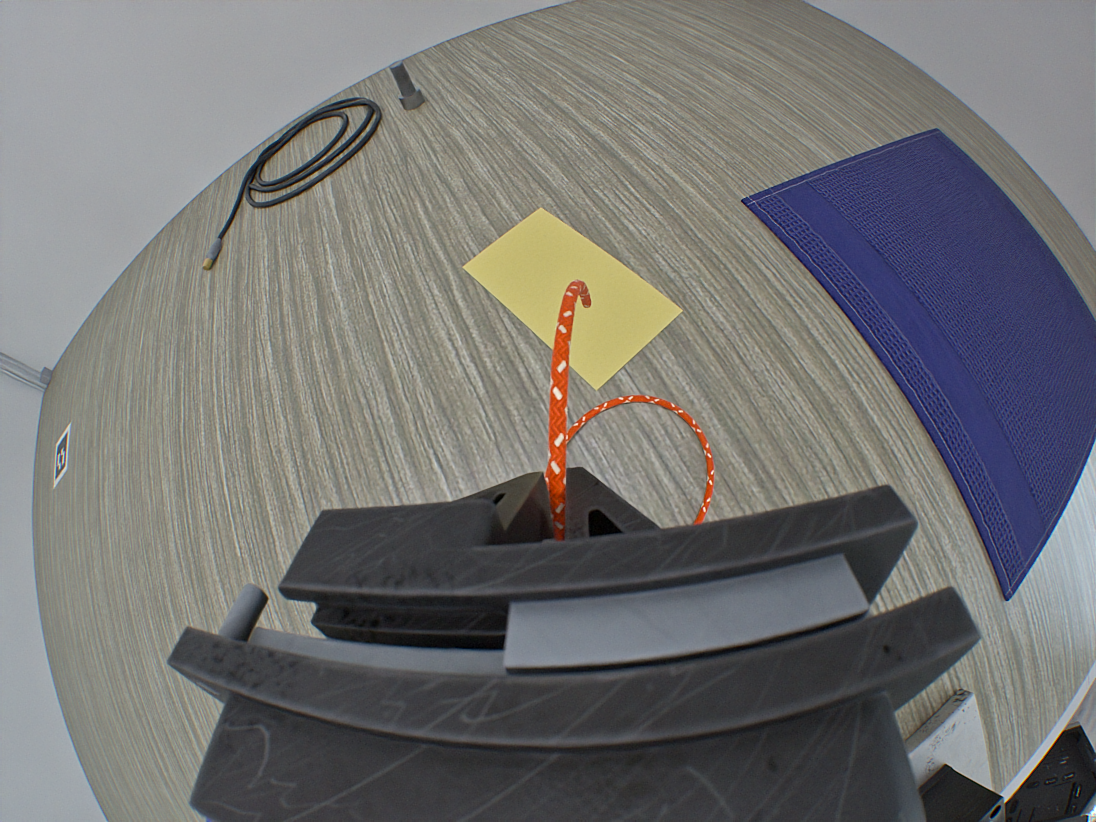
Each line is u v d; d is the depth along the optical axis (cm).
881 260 25.4
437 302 29.8
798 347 24.6
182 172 42.6
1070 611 12.9
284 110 45.7
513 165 33.9
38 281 32.7
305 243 35.4
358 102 43.6
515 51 43.2
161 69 26.6
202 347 33.8
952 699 14.4
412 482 25.5
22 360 37.9
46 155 20.4
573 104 36.3
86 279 41.8
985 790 7.2
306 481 26.8
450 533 5.2
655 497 23.1
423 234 32.5
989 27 17.6
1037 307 21.4
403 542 5.1
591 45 41.4
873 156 29.1
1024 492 17.6
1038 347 20.4
